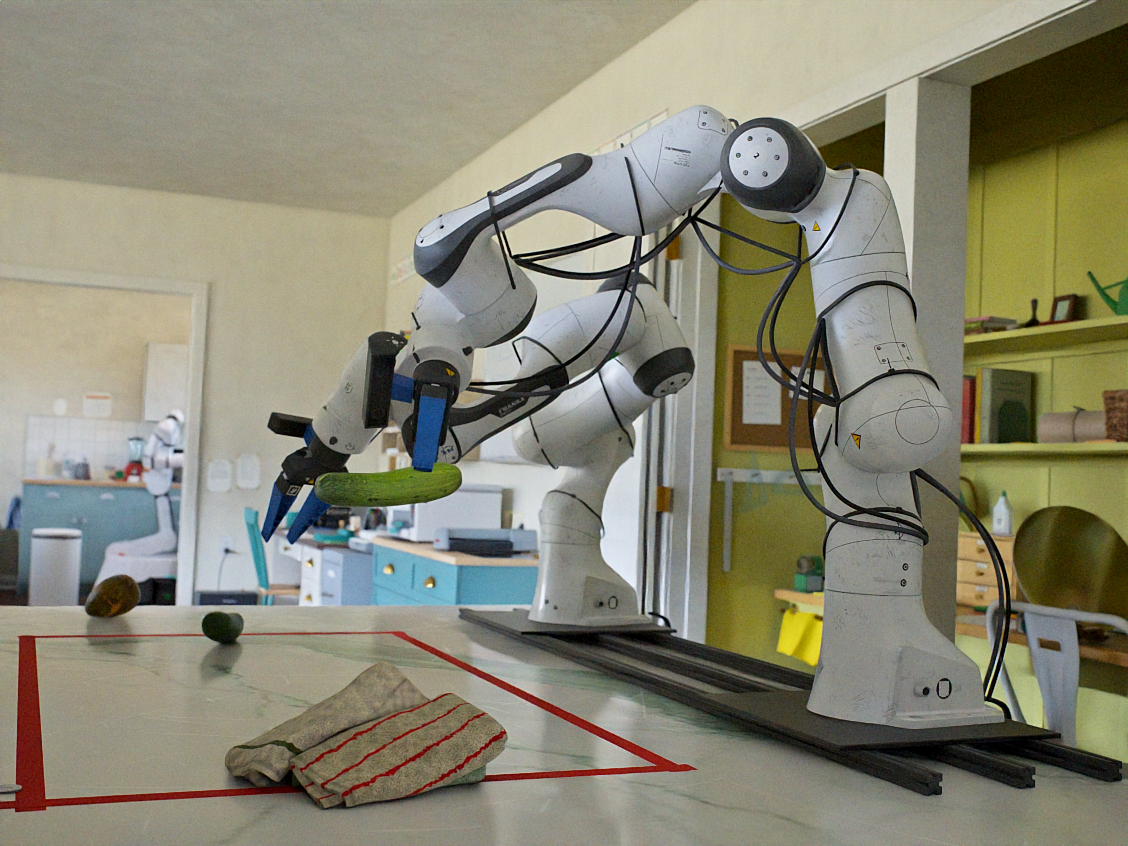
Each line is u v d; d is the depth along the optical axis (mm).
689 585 3899
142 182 6781
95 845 917
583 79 4725
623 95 4405
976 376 3901
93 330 10518
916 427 1331
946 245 2871
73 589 8289
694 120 1488
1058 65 3751
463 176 6145
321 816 1017
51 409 10381
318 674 1715
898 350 1391
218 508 7078
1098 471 3524
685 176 1494
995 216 3971
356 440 1812
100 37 4475
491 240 1578
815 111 3232
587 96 4713
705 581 3921
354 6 4075
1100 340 3511
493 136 5572
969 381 3785
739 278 4023
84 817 987
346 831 978
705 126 1482
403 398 1557
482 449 5612
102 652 1832
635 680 1728
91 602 2216
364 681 1152
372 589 5394
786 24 3415
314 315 7306
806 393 1419
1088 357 3581
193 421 7021
